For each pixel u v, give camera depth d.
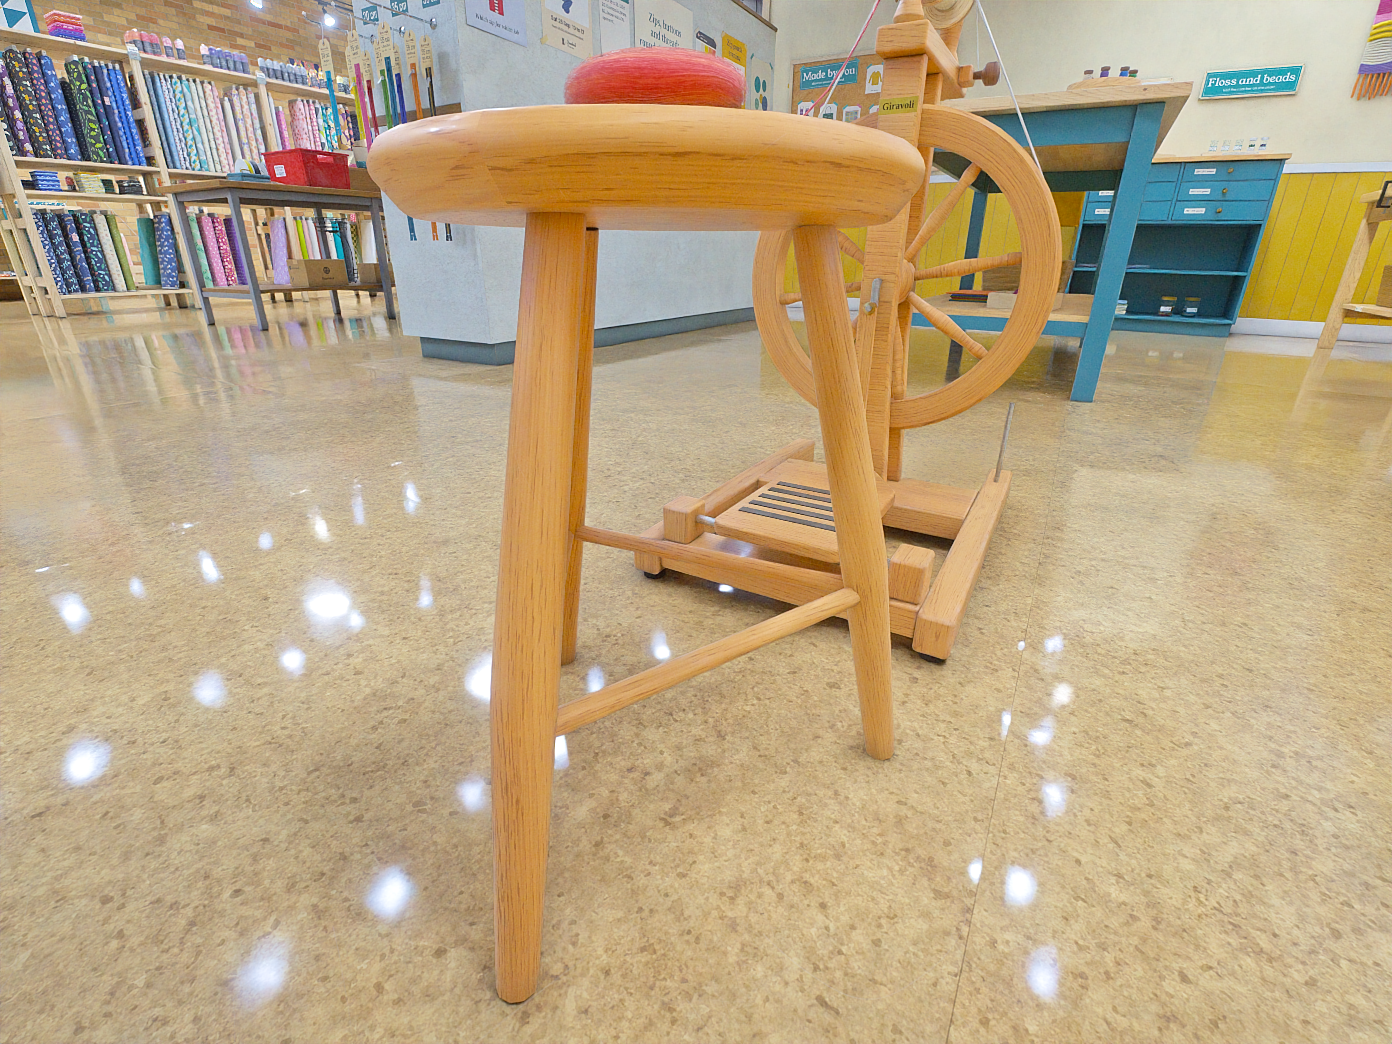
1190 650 0.724
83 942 0.402
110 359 2.633
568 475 0.319
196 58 7.063
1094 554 0.960
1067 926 0.422
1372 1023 0.363
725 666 0.691
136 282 6.735
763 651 0.718
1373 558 0.955
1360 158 3.520
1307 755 0.569
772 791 0.530
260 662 0.687
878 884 0.451
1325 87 3.496
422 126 0.256
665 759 0.562
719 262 3.804
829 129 0.252
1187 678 0.675
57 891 0.434
